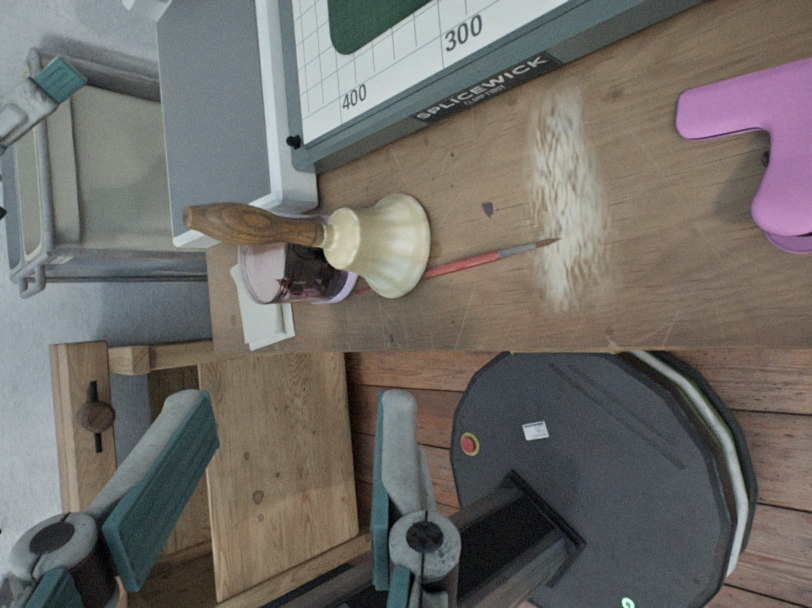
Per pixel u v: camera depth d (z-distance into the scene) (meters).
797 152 0.200
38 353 1.379
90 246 1.048
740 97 0.222
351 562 1.774
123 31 1.000
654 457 0.767
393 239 0.356
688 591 0.743
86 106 1.029
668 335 0.256
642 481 0.782
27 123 0.374
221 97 0.483
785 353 0.853
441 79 0.298
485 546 0.779
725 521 0.704
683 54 0.244
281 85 0.432
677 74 0.247
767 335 0.227
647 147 0.258
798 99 0.206
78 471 1.170
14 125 0.370
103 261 1.290
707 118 0.230
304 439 1.435
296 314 0.505
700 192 0.242
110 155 1.055
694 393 0.799
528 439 0.924
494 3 0.267
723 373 0.921
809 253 0.214
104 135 1.049
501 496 0.893
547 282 0.303
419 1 0.302
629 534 0.801
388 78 0.327
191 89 0.531
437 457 1.447
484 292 0.337
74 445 1.168
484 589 0.710
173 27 0.555
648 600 0.785
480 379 0.996
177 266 1.459
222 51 0.476
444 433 1.422
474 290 0.343
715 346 0.242
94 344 1.209
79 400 1.180
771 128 0.211
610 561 0.826
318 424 1.472
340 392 1.536
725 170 0.234
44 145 0.956
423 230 0.359
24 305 1.363
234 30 0.457
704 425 0.781
